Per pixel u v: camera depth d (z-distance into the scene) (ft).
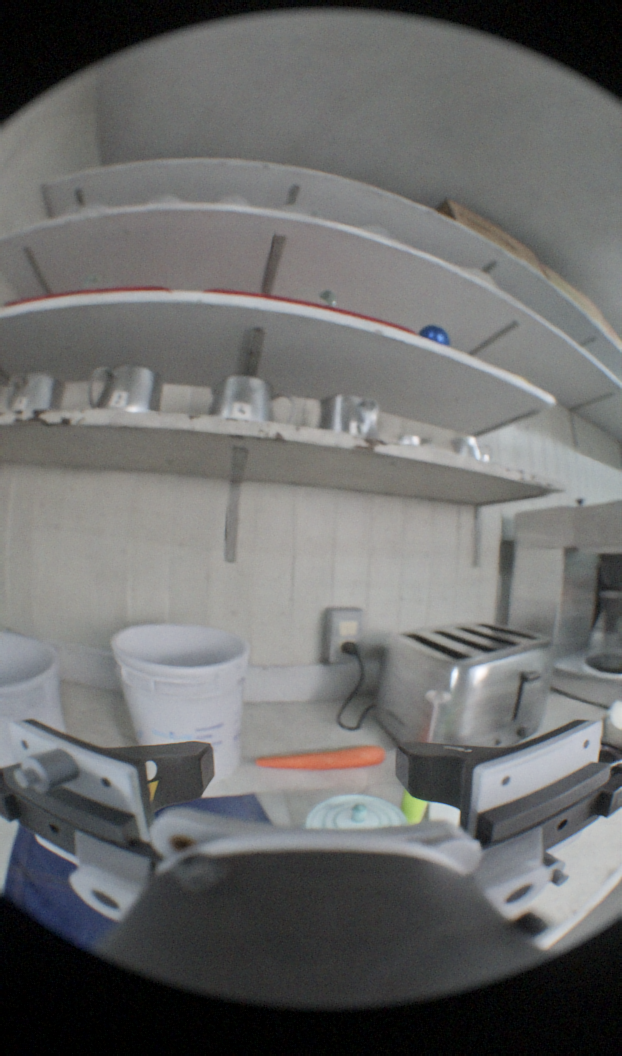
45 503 1.689
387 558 2.407
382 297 2.175
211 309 1.272
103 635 1.743
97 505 1.827
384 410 2.444
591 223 1.775
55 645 1.557
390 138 1.555
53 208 1.137
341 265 1.849
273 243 1.629
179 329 1.405
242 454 1.450
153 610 1.882
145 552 1.907
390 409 2.415
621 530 1.527
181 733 0.982
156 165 1.172
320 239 1.598
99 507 1.829
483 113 0.907
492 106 0.768
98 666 1.650
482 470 1.566
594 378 2.590
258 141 1.617
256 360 1.750
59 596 1.664
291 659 2.123
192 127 1.238
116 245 1.363
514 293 2.628
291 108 1.187
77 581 1.726
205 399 2.113
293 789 1.066
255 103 1.069
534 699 1.310
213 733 1.058
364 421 1.714
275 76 0.722
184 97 0.774
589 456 3.542
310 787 1.091
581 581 2.096
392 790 1.060
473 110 0.910
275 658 2.091
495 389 1.868
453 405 2.213
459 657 1.473
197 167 1.317
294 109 1.204
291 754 1.369
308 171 1.512
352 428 1.675
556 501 3.139
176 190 1.518
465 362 1.626
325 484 2.186
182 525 2.001
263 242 1.614
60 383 1.346
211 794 0.940
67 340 1.281
